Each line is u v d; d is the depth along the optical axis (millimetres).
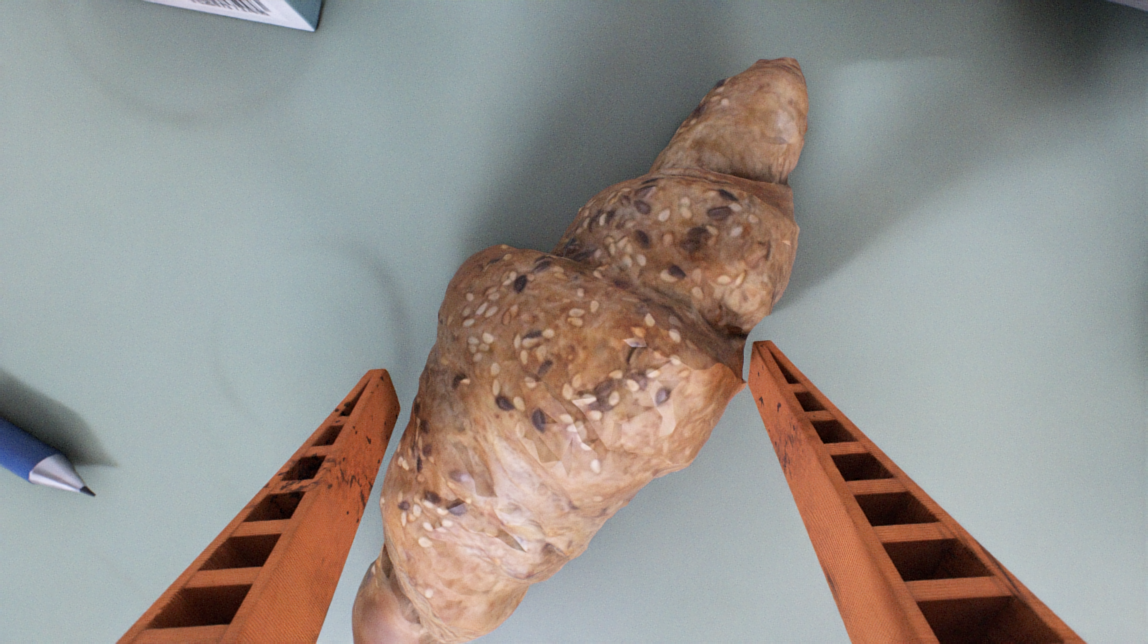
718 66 132
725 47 132
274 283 145
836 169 130
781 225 99
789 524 133
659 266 96
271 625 72
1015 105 125
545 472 93
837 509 78
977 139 126
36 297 153
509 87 137
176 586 72
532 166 137
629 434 93
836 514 78
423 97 140
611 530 138
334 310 144
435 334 141
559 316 92
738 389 108
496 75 138
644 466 99
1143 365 124
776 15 130
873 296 130
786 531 133
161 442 150
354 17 141
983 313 127
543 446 91
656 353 90
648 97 134
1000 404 127
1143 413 124
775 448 104
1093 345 125
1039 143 125
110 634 153
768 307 103
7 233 153
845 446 86
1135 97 123
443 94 139
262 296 146
